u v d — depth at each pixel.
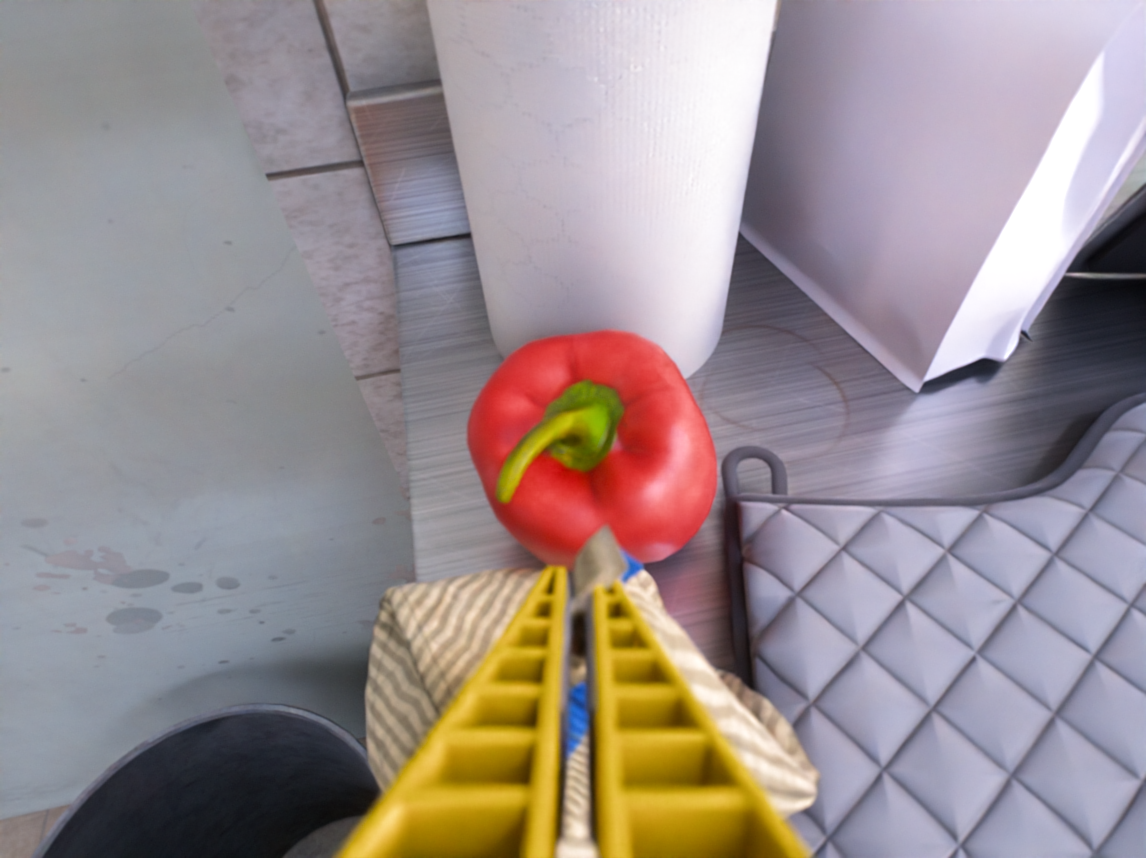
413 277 0.363
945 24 0.228
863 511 0.242
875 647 0.210
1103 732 0.194
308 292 0.417
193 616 0.678
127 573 0.598
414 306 0.349
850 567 0.226
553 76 0.198
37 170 0.333
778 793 0.151
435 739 0.077
